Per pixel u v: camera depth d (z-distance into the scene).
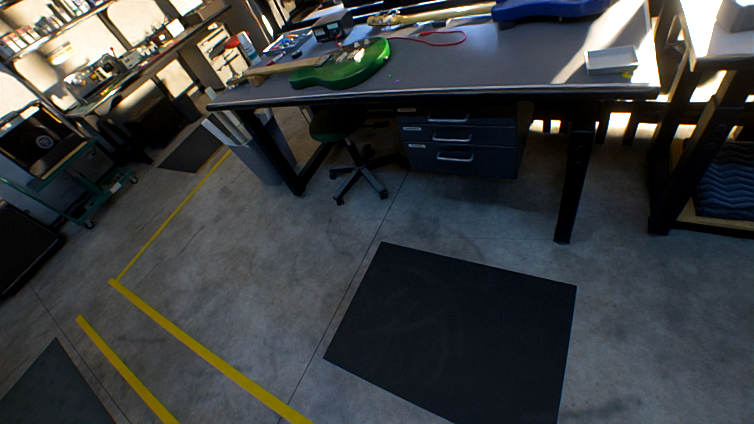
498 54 0.943
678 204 1.024
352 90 1.107
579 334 1.075
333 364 1.316
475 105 0.950
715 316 0.961
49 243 2.829
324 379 1.288
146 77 3.651
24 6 2.750
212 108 1.549
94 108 2.791
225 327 1.632
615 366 0.980
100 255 2.572
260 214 2.138
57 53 3.013
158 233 2.453
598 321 1.078
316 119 1.662
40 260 2.948
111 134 3.549
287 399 1.283
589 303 1.125
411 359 1.221
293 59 1.551
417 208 1.702
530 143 1.719
